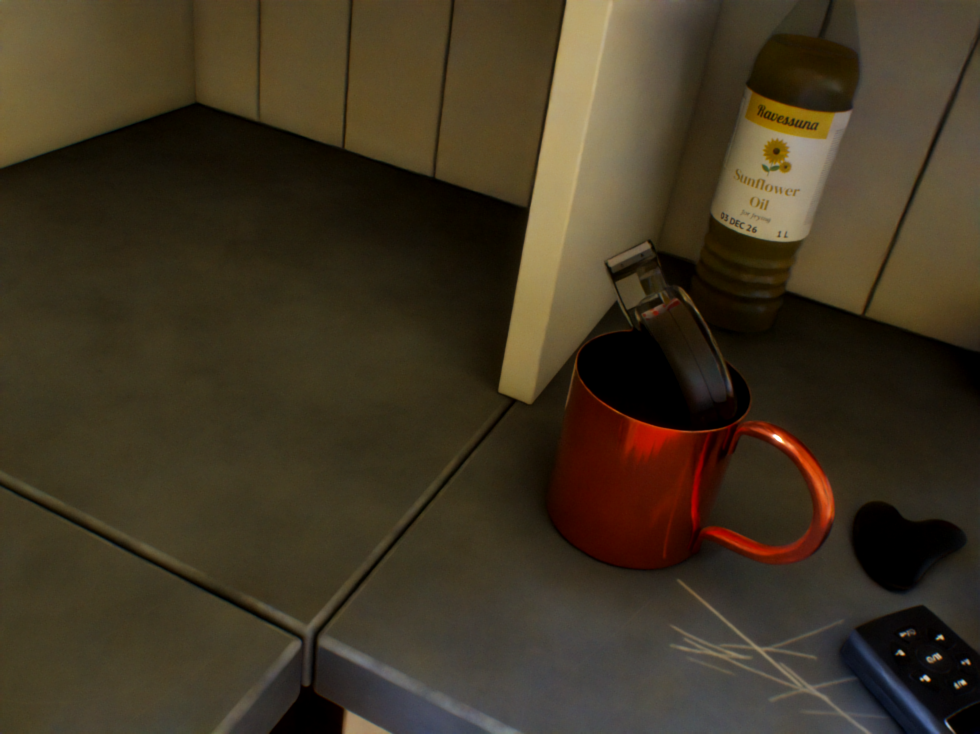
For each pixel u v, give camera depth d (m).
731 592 0.475
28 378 0.541
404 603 0.439
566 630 0.439
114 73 0.835
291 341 0.611
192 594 0.426
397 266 0.717
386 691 0.411
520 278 0.547
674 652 0.437
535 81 0.782
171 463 0.497
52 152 0.804
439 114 0.837
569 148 0.498
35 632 0.398
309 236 0.739
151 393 0.545
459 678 0.408
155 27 0.861
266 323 0.625
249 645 0.407
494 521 0.494
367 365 0.600
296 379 0.576
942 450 0.609
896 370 0.689
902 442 0.611
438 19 0.794
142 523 0.459
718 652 0.441
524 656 0.423
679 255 0.796
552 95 0.489
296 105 0.896
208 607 0.421
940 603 0.489
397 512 0.490
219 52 0.907
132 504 0.468
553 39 0.759
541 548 0.482
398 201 0.818
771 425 0.428
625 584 0.469
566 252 0.536
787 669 0.438
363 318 0.647
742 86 0.712
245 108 0.923
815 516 0.421
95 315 0.604
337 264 0.707
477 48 0.791
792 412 0.623
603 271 0.641
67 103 0.799
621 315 0.701
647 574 0.477
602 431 0.445
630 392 0.523
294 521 0.474
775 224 0.647
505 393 0.590
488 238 0.781
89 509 0.461
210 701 0.382
